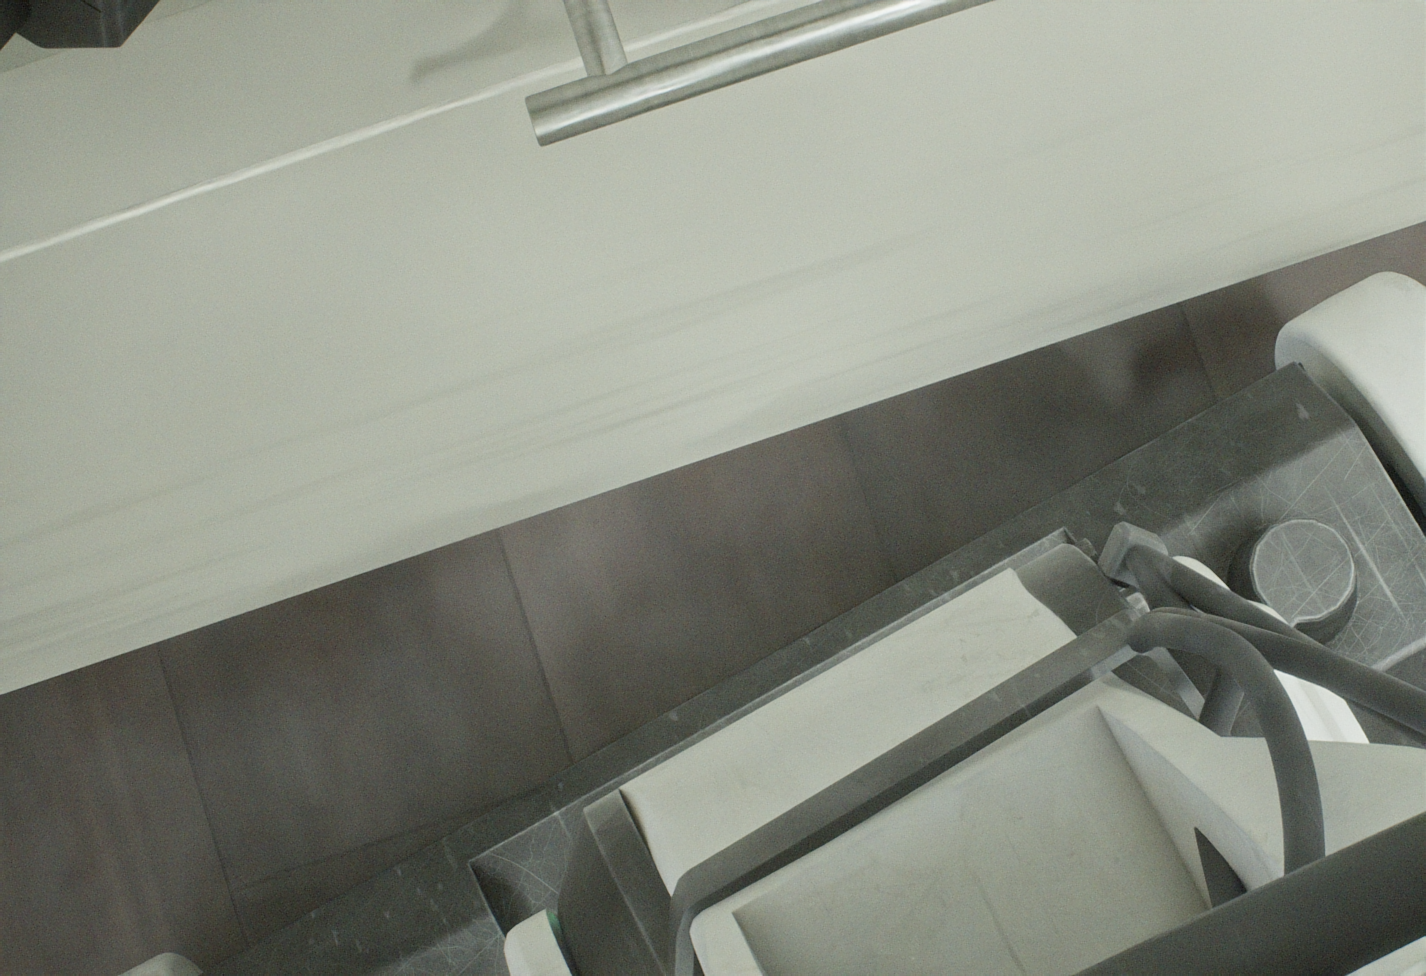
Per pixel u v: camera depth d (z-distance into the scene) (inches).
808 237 41.82
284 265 35.87
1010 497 55.08
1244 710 28.76
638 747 46.89
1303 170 46.93
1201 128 43.06
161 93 29.96
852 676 29.60
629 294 41.55
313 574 50.25
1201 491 46.84
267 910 53.56
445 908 45.66
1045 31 37.06
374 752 54.10
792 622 54.62
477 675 54.38
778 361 47.38
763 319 44.89
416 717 54.22
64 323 35.14
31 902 53.52
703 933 25.77
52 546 43.58
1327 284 55.87
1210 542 46.47
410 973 45.13
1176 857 26.48
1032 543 47.29
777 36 29.58
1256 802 22.65
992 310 48.74
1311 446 46.77
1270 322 55.73
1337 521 46.55
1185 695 26.70
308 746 54.10
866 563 54.83
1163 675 28.33
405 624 54.52
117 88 29.48
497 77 32.61
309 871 53.70
